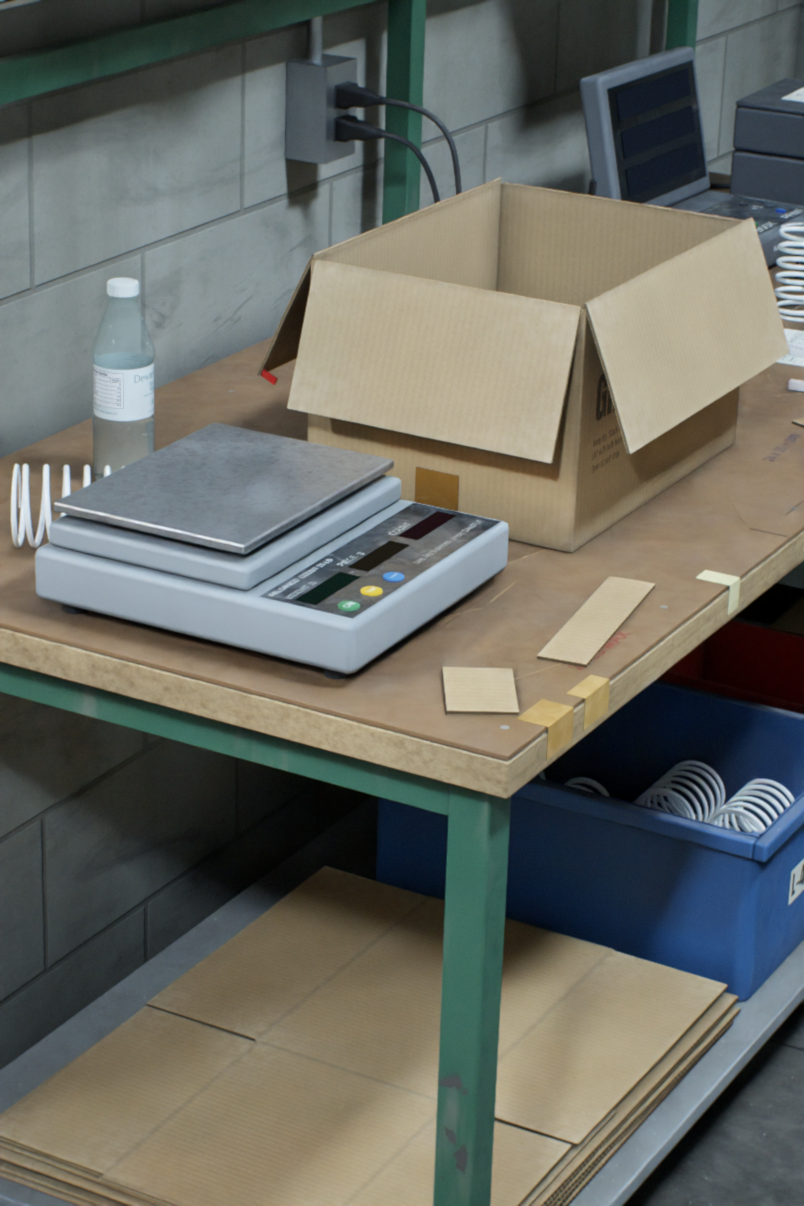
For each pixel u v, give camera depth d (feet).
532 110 12.662
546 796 10.661
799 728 11.317
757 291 9.519
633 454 9.094
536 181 12.853
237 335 10.827
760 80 14.995
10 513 9.016
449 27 11.806
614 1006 10.218
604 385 8.767
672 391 8.900
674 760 11.661
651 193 12.184
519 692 7.817
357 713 7.653
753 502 9.326
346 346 8.900
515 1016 10.128
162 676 7.923
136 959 11.157
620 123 11.933
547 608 8.401
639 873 10.625
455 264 9.837
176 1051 9.840
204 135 10.322
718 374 9.183
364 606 7.830
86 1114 9.467
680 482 9.489
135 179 9.987
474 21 11.991
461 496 8.961
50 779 10.329
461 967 7.849
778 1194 10.529
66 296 9.766
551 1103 9.591
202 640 8.093
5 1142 9.342
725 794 11.590
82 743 10.470
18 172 9.369
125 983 10.613
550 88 12.776
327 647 7.777
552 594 8.507
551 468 8.762
